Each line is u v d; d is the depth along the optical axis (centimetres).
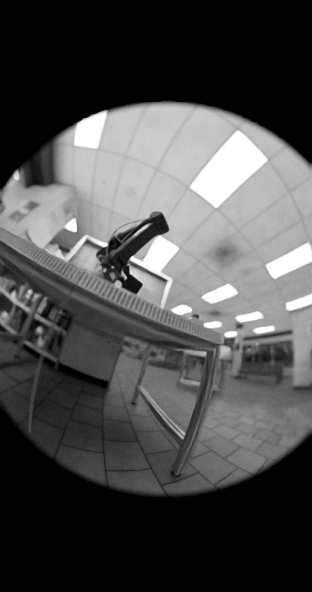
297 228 106.8
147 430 46.7
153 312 30.2
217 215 161.9
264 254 189.0
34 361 57.3
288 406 63.6
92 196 160.8
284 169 47.4
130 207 183.8
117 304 25.9
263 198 102.6
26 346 61.7
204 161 88.9
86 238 107.0
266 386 207.3
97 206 183.8
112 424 42.5
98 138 55.9
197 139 61.2
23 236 77.3
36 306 64.0
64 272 21.4
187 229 206.2
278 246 157.6
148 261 321.7
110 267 32.3
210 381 36.0
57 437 14.6
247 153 56.3
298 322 193.5
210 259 257.8
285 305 296.5
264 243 168.5
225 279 300.9
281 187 72.2
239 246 200.1
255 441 28.9
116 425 42.9
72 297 24.5
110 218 211.7
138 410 70.8
